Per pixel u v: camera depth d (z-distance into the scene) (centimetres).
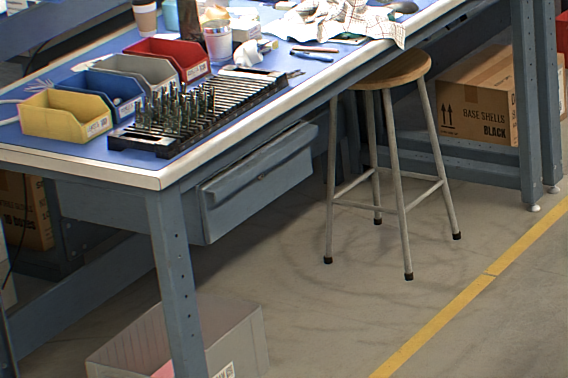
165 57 384.7
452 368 427.0
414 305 460.4
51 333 419.7
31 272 474.1
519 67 490.5
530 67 492.7
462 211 516.0
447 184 489.7
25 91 390.8
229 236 510.0
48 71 403.3
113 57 388.5
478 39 607.2
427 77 577.3
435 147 483.4
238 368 417.8
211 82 379.5
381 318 454.6
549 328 443.3
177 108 349.2
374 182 502.5
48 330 418.5
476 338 440.9
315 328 451.6
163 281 352.3
